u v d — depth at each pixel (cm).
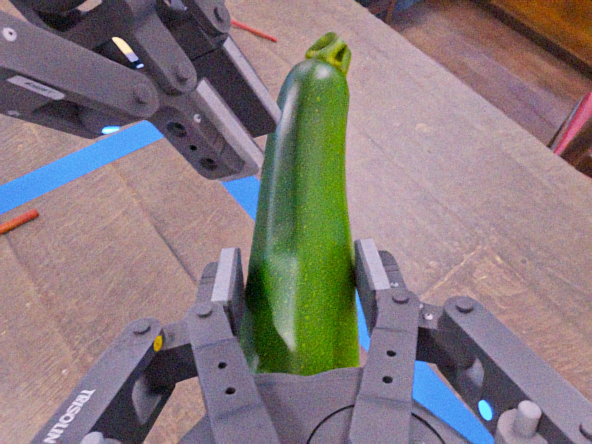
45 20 12.8
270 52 63.9
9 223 45.4
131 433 12.7
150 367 14.0
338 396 11.6
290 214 18.8
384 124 58.1
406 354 11.9
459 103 61.4
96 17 12.1
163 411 38.0
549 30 184.7
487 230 50.6
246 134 15.9
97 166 50.9
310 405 11.4
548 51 192.2
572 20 175.9
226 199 49.9
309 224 18.6
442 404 40.1
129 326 14.2
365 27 68.8
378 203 51.3
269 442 9.5
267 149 20.8
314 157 19.7
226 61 15.8
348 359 17.3
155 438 36.8
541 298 46.5
